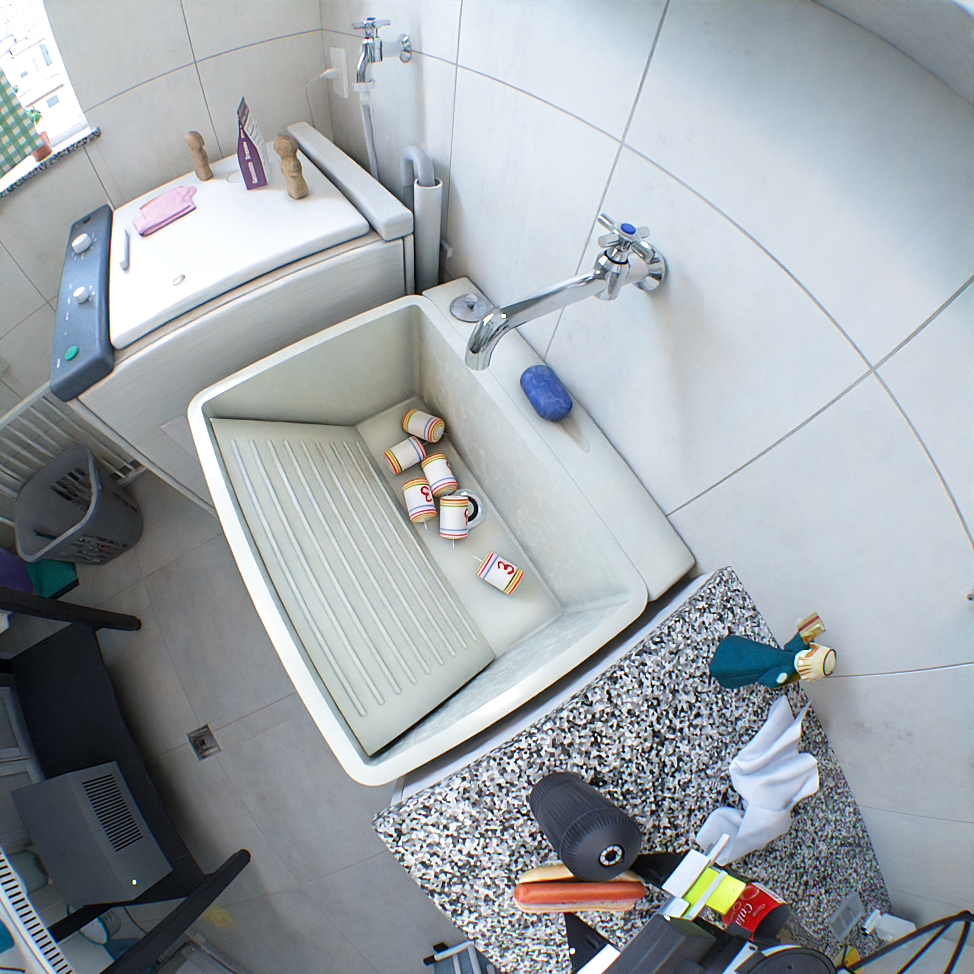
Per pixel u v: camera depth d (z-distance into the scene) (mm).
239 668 1134
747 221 248
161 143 616
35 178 458
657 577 494
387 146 671
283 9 490
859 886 228
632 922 266
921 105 77
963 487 160
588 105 300
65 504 1119
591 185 365
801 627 308
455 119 471
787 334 269
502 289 626
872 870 237
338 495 685
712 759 354
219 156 737
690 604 433
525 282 565
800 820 306
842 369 235
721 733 367
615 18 207
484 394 600
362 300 676
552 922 271
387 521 729
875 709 275
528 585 749
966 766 140
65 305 475
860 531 266
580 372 564
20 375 780
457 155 520
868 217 158
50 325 760
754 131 194
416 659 569
